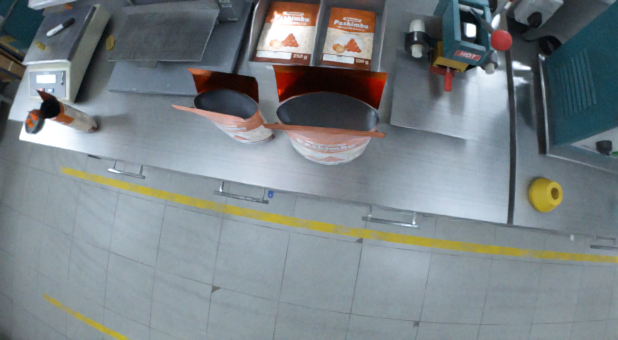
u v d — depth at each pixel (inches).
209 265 56.07
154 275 55.91
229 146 25.49
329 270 55.36
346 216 57.12
